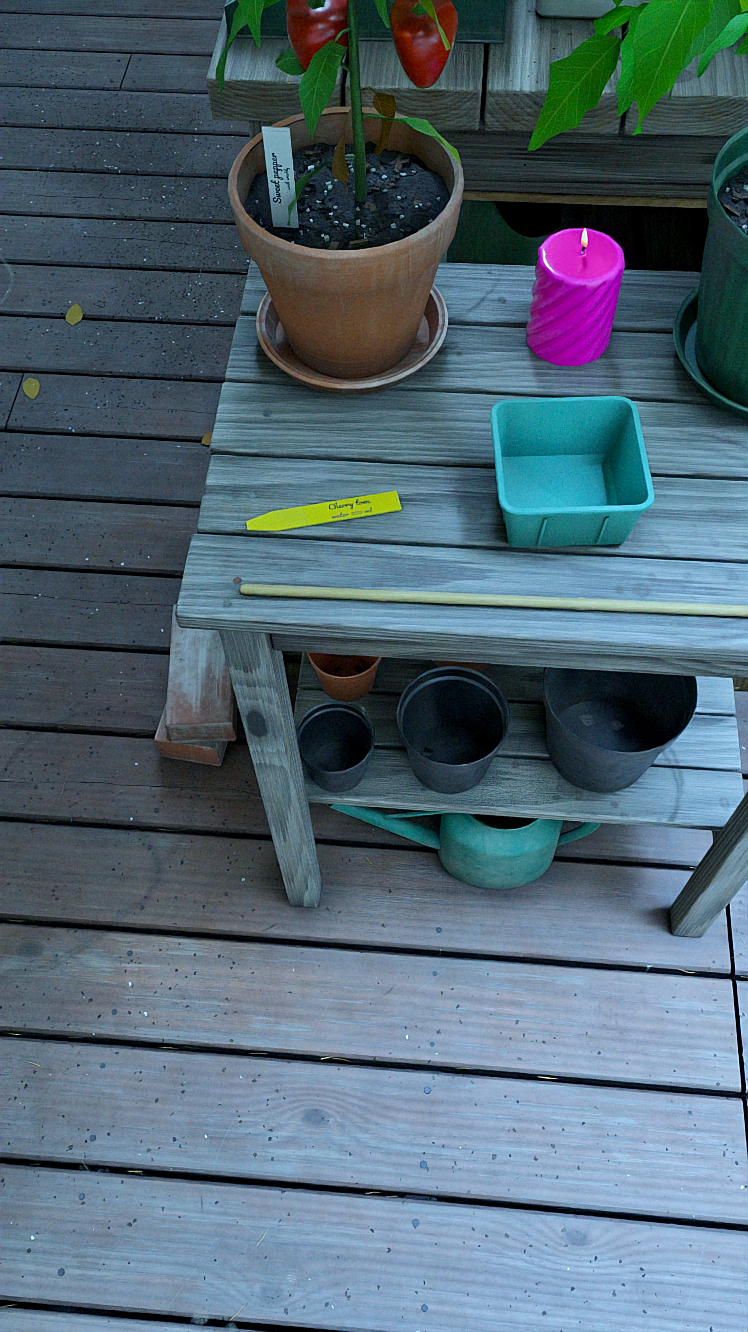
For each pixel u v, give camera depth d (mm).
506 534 868
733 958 1437
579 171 1068
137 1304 1244
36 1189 1306
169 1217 1288
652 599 834
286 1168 1313
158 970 1437
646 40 555
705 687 1331
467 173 1080
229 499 892
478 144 1053
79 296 2109
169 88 2453
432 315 978
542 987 1417
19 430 1941
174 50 2529
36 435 1927
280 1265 1261
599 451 895
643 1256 1259
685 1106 1341
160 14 2606
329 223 858
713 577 843
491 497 888
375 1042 1385
